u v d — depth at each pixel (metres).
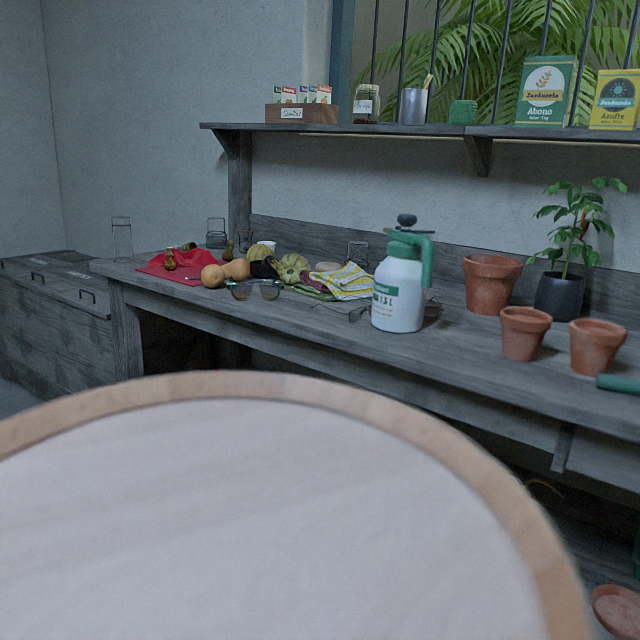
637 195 1.262
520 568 0.415
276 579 0.393
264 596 0.377
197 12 1.982
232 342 2.224
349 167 1.743
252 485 0.502
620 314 1.330
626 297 1.312
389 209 1.691
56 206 2.929
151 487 0.491
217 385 0.673
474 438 1.708
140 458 0.535
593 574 1.190
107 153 2.568
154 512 0.458
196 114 2.121
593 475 0.885
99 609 0.359
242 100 1.954
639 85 1.101
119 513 0.454
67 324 2.029
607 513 1.403
